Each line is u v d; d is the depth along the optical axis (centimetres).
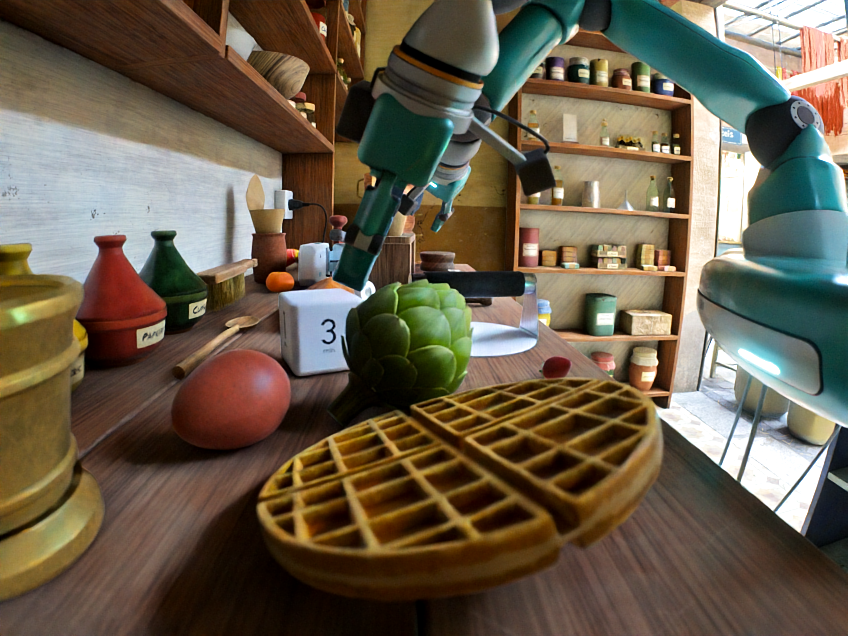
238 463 23.5
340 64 183.7
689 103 197.0
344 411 28.5
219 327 54.2
